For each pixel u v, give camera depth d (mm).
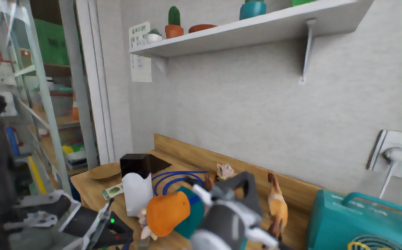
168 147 958
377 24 379
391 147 399
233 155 707
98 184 647
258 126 610
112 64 1074
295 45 488
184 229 453
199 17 683
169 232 407
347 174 468
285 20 363
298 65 493
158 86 950
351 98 432
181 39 546
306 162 530
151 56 773
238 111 651
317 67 465
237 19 584
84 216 337
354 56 413
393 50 372
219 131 730
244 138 657
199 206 547
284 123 550
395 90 381
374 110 409
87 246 316
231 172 550
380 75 391
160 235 391
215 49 635
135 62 1053
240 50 598
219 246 149
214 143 762
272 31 429
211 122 750
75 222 324
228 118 687
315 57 464
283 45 508
